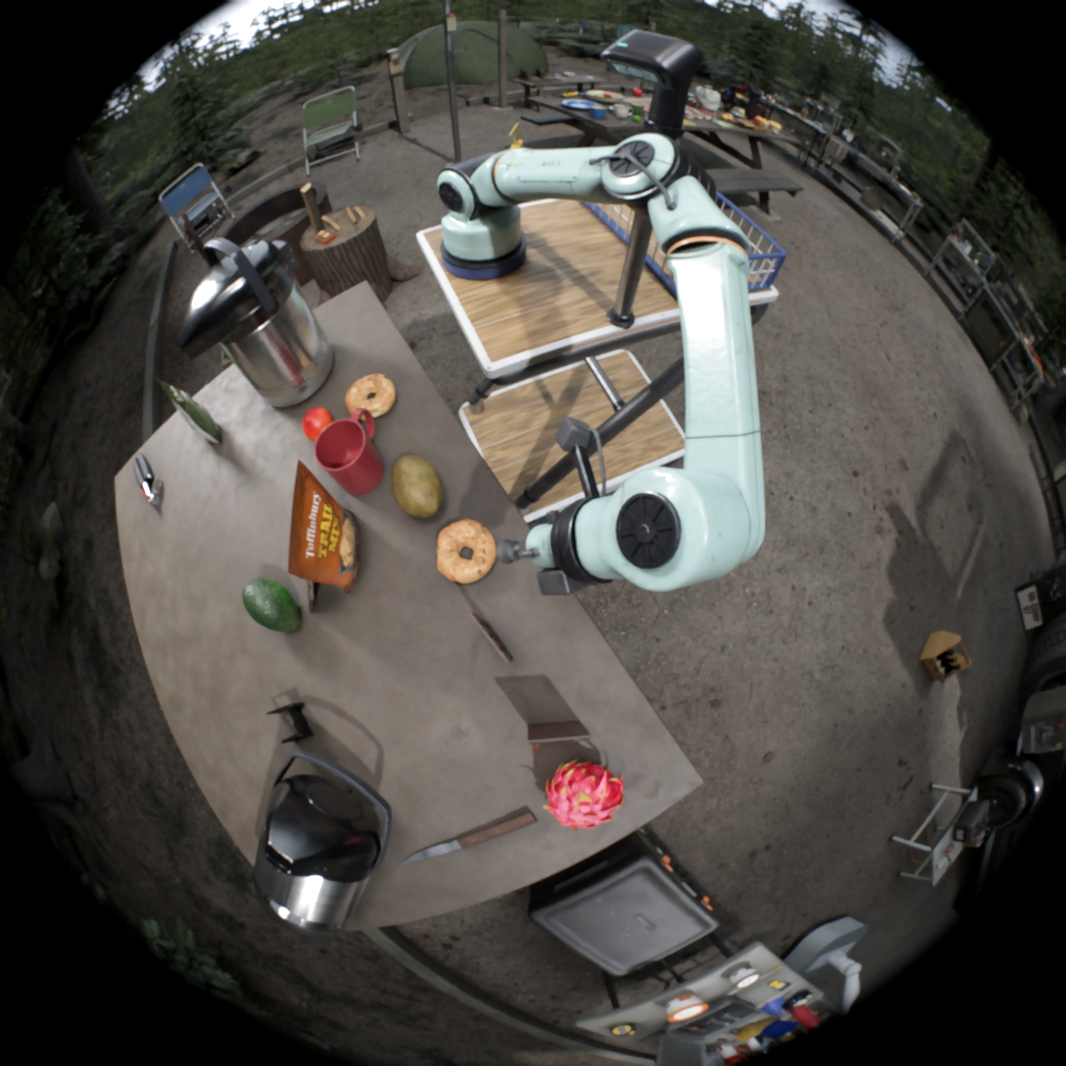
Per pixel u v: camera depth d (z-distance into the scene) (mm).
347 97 2083
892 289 2334
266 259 447
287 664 567
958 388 2041
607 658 586
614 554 293
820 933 774
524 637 594
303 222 1716
